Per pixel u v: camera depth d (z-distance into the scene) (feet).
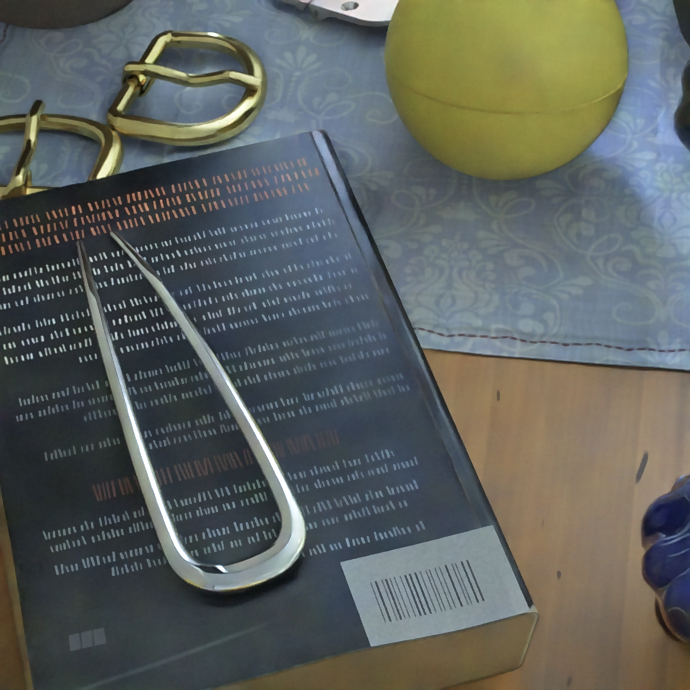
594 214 1.662
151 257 1.538
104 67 1.860
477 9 1.544
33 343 1.471
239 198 1.588
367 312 1.477
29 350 1.465
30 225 1.577
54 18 1.886
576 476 1.435
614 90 1.599
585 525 1.399
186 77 1.791
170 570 1.295
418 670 1.267
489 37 1.539
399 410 1.398
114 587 1.286
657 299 1.576
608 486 1.427
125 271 1.527
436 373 1.525
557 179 1.701
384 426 1.386
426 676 1.276
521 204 1.676
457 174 1.710
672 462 1.442
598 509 1.410
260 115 1.790
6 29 1.917
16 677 1.315
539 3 1.543
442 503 1.329
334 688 1.253
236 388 1.381
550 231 1.647
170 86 1.831
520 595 1.266
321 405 1.405
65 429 1.401
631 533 1.391
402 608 1.259
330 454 1.368
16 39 1.903
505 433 1.472
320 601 1.264
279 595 1.271
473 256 1.625
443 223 1.658
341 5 1.883
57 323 1.486
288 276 1.513
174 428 1.395
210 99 1.811
